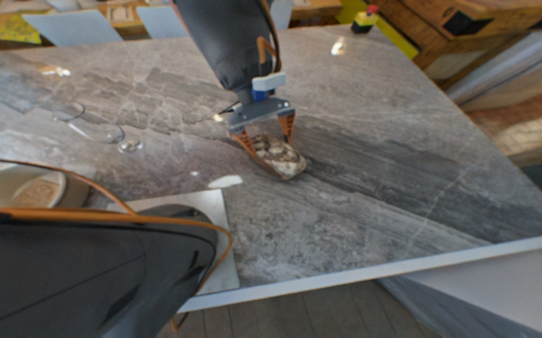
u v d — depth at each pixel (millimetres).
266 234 352
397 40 1094
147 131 460
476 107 1444
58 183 388
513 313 397
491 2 758
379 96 519
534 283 431
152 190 391
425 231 356
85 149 435
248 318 903
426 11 916
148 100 507
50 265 71
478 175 410
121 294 111
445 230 357
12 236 68
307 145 444
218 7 158
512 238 352
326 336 874
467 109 1455
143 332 173
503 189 396
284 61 586
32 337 58
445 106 503
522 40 955
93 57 589
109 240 118
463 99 1317
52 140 446
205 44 195
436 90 531
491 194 391
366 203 381
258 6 146
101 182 398
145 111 489
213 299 309
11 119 475
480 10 741
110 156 427
